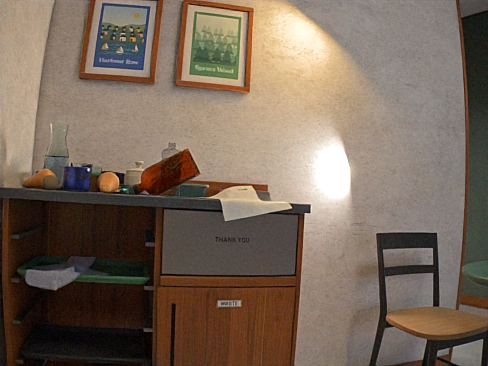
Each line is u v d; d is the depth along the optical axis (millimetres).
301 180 1809
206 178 1711
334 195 1845
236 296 1246
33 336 1282
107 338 1419
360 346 1864
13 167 1294
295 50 1820
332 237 1838
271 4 1800
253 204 1239
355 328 1858
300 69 1823
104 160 1615
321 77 1846
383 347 1895
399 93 1946
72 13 1590
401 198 1931
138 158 1647
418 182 1958
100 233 1577
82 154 1594
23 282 1260
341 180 1855
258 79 1775
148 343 1422
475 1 3225
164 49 1681
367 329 1874
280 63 1801
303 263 1802
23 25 1211
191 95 1704
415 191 1953
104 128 1617
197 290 1218
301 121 1816
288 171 1796
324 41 1856
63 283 1158
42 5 1397
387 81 1931
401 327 1493
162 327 1190
